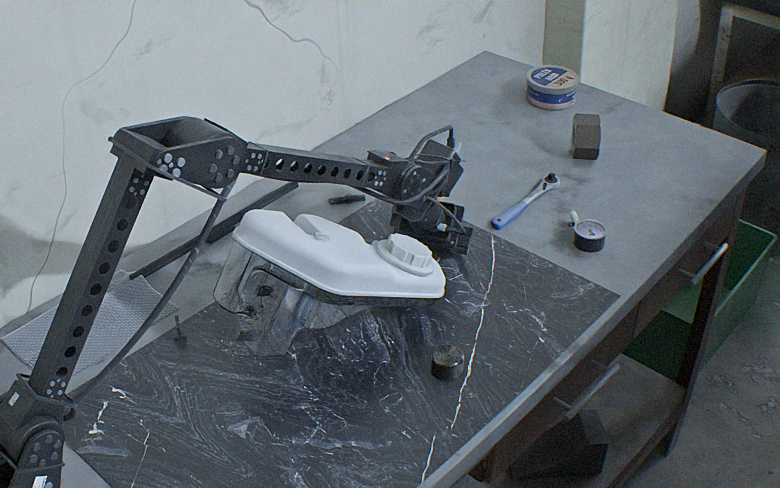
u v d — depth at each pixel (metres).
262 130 1.761
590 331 1.307
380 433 1.218
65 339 1.065
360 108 1.921
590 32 2.201
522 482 1.867
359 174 1.311
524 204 1.569
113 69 1.491
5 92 1.383
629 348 2.312
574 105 1.841
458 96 1.935
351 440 1.216
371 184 1.294
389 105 1.944
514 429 1.295
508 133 1.787
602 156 1.674
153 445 1.262
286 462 1.203
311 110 1.826
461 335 1.345
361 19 1.818
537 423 1.350
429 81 2.040
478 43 2.110
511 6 2.144
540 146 1.733
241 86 1.682
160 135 1.096
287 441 1.233
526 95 1.901
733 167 1.581
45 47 1.396
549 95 1.821
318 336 1.393
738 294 2.227
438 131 1.416
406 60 1.959
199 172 1.053
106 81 1.492
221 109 1.673
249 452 1.227
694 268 1.607
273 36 1.684
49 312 1.536
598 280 1.395
